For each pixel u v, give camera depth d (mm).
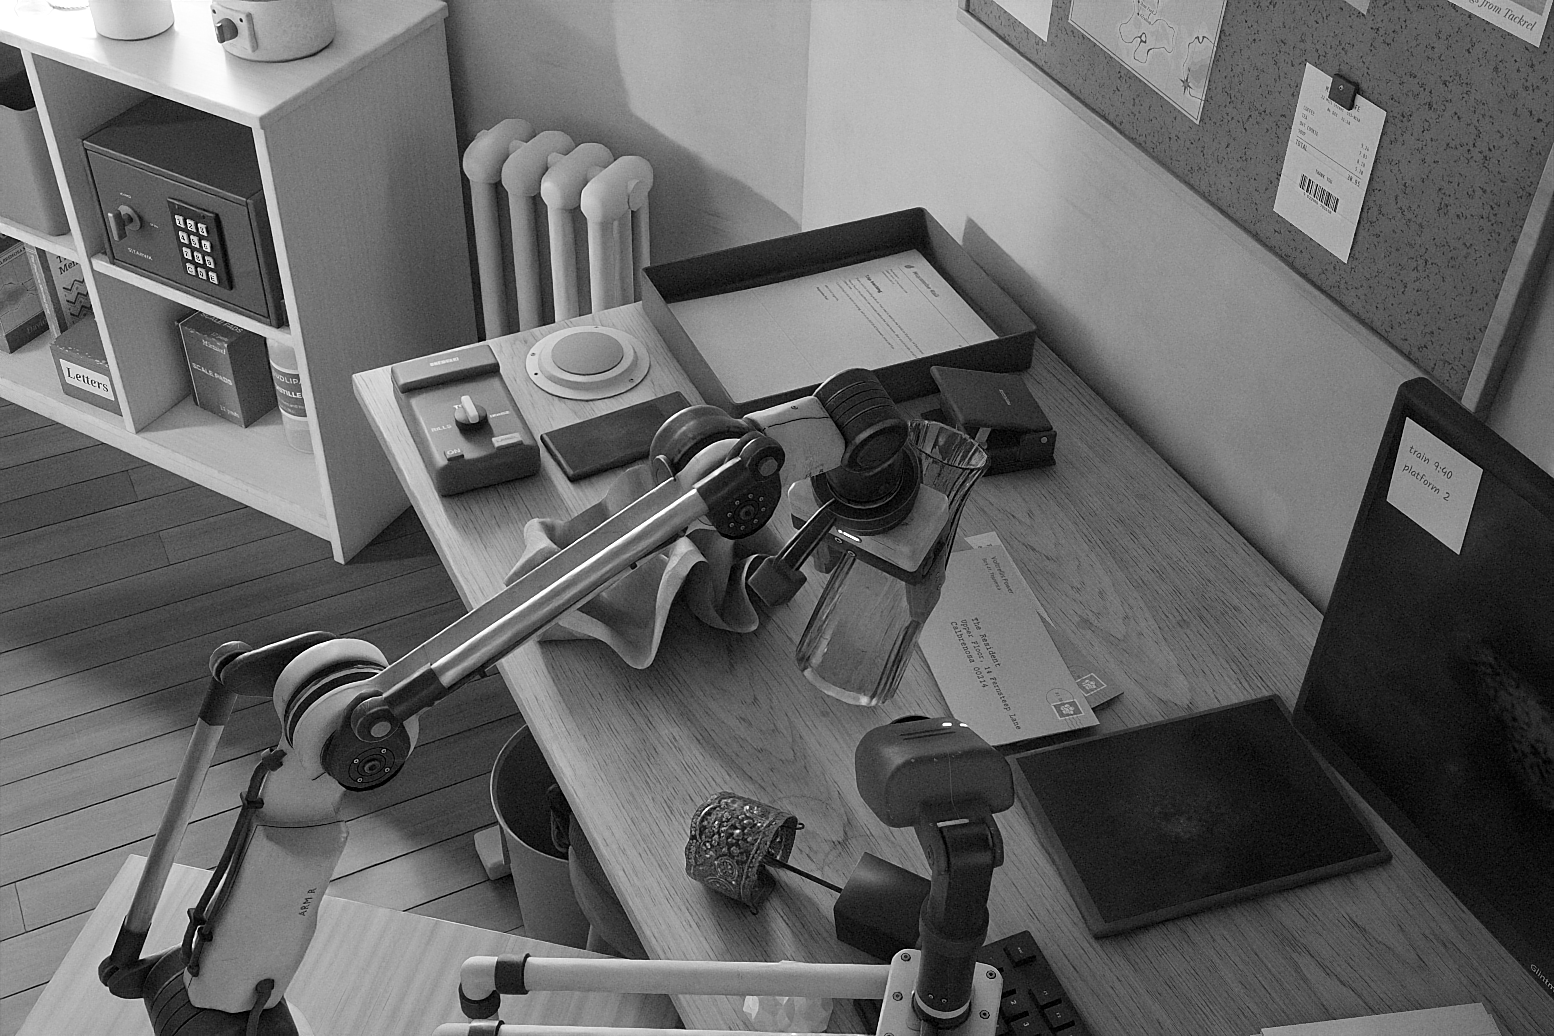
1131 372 1722
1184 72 1493
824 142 2194
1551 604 989
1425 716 1113
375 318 2481
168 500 2724
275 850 1007
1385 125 1302
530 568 1448
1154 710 1433
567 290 2361
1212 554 1577
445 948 1390
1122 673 1463
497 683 2455
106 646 2487
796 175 2281
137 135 2372
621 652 1421
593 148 2306
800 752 1389
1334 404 1464
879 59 2004
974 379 1669
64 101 2370
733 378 1731
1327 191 1376
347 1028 1334
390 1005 1350
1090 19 1593
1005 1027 1182
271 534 2672
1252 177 1455
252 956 1035
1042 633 1485
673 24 2238
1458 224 1265
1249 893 1289
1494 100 1204
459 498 1605
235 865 1024
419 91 2391
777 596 1097
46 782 2301
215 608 2550
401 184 2427
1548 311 1231
